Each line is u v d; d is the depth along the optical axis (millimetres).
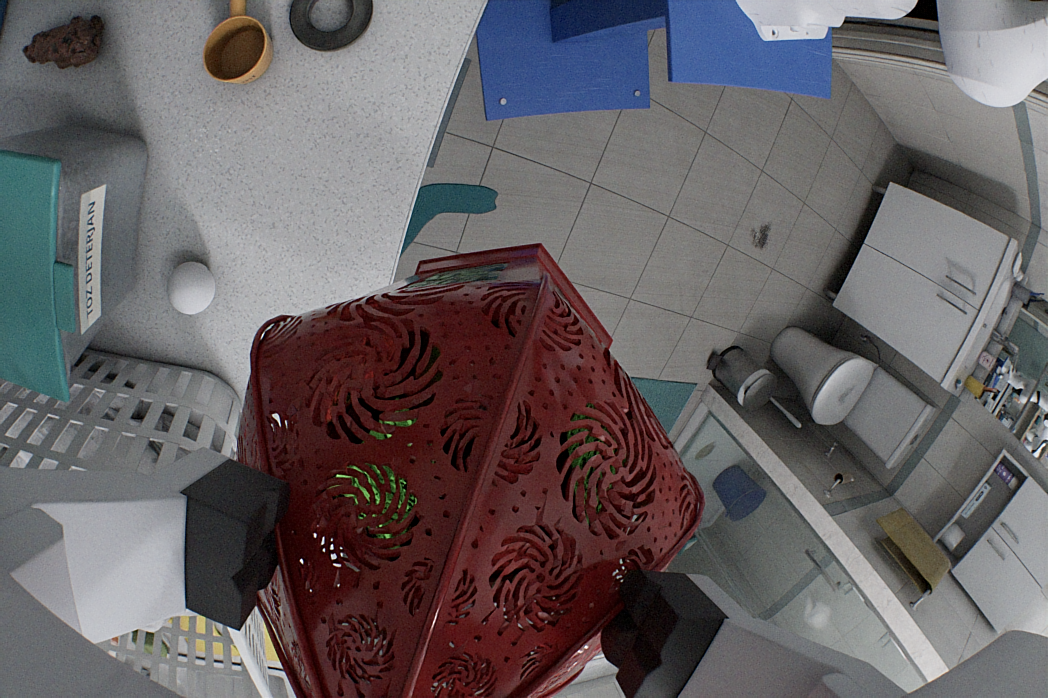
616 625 63
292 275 330
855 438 1948
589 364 75
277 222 303
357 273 348
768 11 396
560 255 1405
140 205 249
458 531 53
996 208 1236
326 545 54
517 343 69
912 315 1417
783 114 1334
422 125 301
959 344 1197
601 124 1201
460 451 60
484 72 1019
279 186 289
